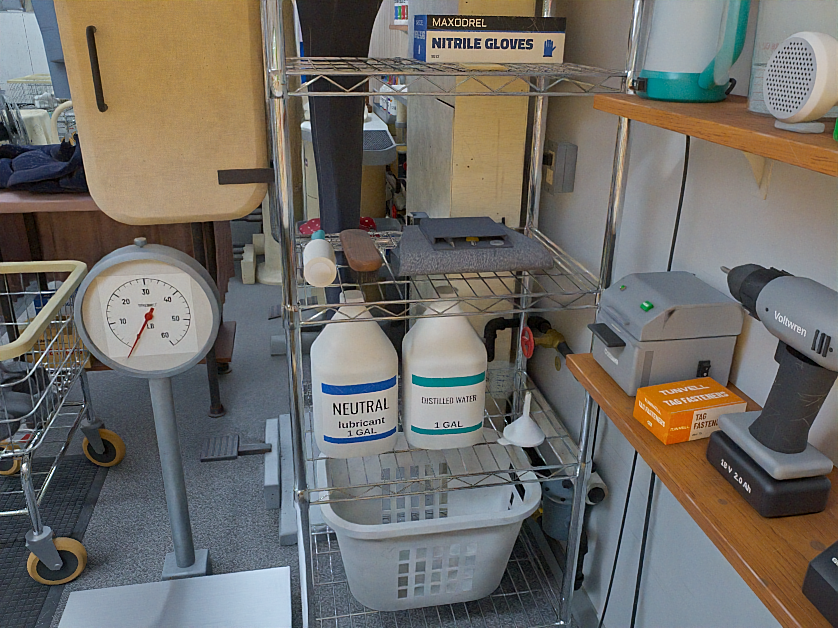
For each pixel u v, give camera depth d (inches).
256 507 76.96
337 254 63.80
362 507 63.48
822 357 24.76
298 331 42.58
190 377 104.52
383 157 89.71
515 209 61.93
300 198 141.59
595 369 40.05
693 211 41.69
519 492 78.13
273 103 37.27
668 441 32.84
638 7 38.92
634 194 48.70
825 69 22.14
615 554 54.90
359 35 58.22
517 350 63.27
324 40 58.62
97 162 54.81
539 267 47.82
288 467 80.95
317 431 50.81
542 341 60.03
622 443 52.63
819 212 31.77
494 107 58.16
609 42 51.15
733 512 28.44
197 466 83.81
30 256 97.54
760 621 37.57
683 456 32.09
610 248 44.22
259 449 77.90
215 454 75.95
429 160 69.04
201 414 94.82
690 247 42.21
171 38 53.09
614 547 55.01
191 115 55.50
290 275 40.97
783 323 26.29
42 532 63.45
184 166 56.77
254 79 55.94
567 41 58.63
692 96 32.28
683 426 32.78
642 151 47.28
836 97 22.64
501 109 58.33
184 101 54.97
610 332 37.93
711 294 36.57
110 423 92.33
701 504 28.88
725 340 36.49
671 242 44.29
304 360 110.40
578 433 60.92
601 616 52.85
